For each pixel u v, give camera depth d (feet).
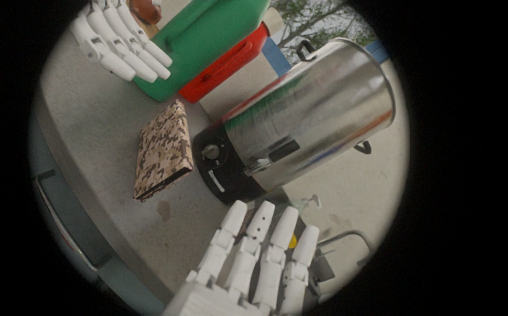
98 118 0.688
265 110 1.039
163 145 0.673
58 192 0.674
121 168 0.661
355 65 0.837
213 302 0.193
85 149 0.564
